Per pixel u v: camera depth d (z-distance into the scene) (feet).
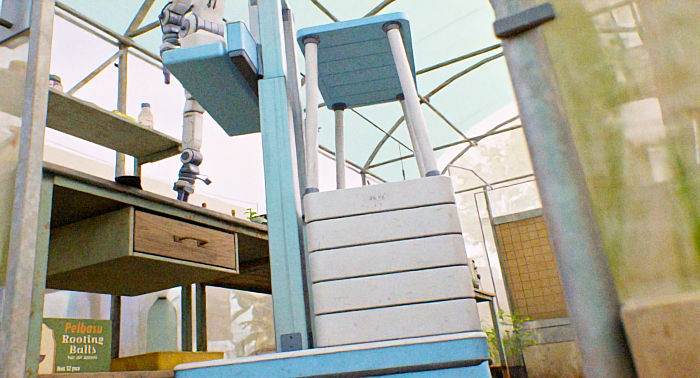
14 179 3.655
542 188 1.874
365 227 4.699
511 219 19.013
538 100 1.943
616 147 1.775
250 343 10.992
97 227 5.865
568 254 1.767
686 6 1.793
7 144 3.794
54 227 6.451
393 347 4.295
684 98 1.725
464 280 4.448
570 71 1.906
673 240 1.638
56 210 5.946
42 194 4.920
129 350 8.672
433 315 4.383
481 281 19.119
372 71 6.233
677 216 1.649
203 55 5.482
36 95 3.814
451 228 4.594
